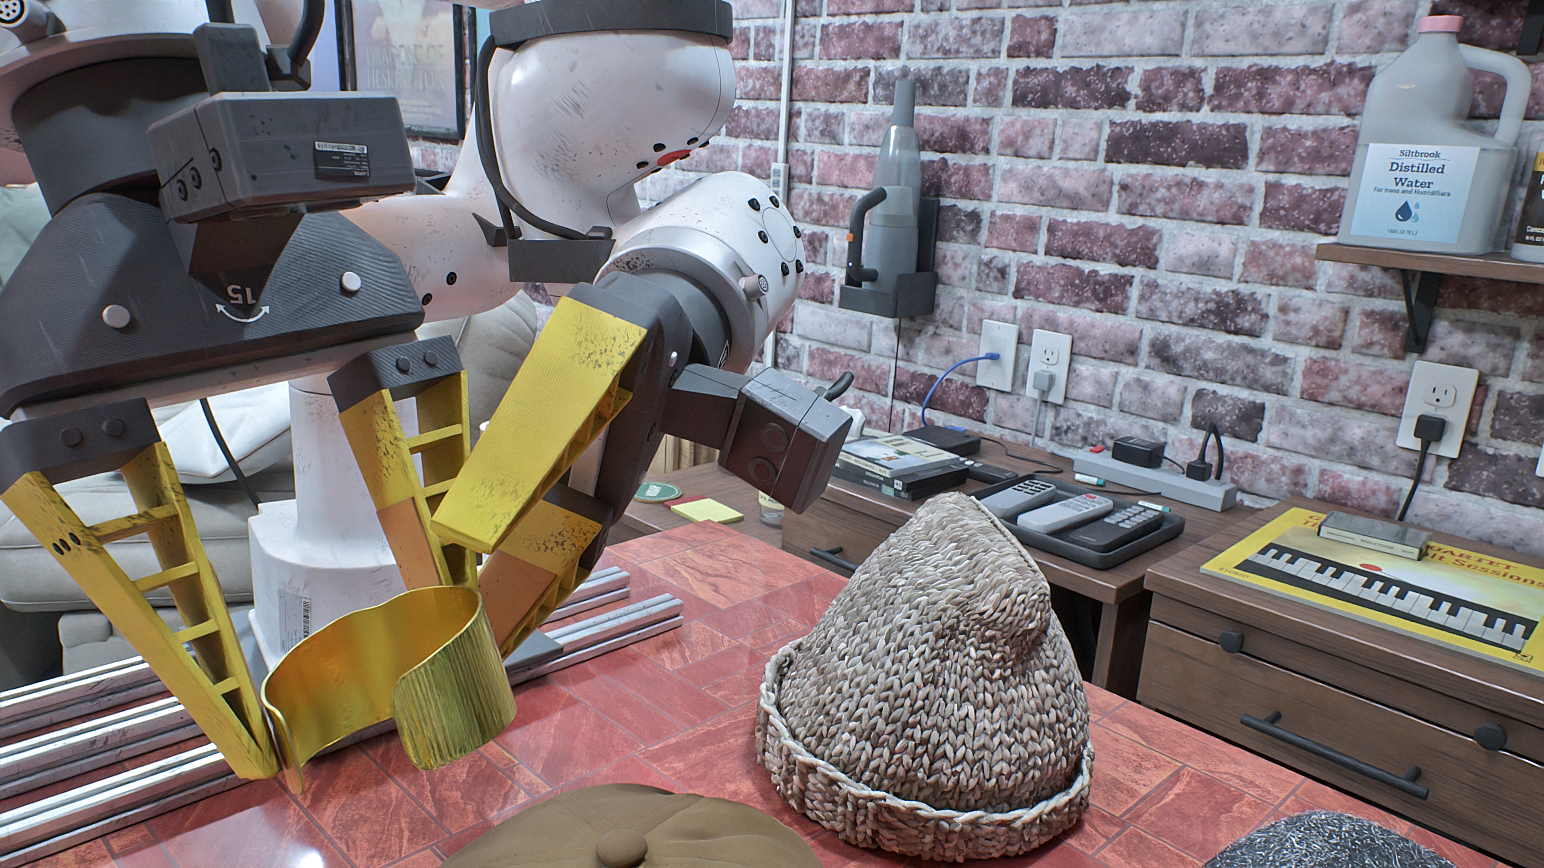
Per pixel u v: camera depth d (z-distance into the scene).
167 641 0.266
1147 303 1.627
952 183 1.840
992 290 1.817
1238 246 1.526
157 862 0.532
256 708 0.278
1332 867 0.519
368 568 0.635
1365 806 0.637
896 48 1.880
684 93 0.482
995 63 1.753
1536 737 0.971
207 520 2.022
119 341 0.269
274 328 0.295
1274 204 1.478
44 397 0.264
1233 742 1.274
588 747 0.646
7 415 0.269
